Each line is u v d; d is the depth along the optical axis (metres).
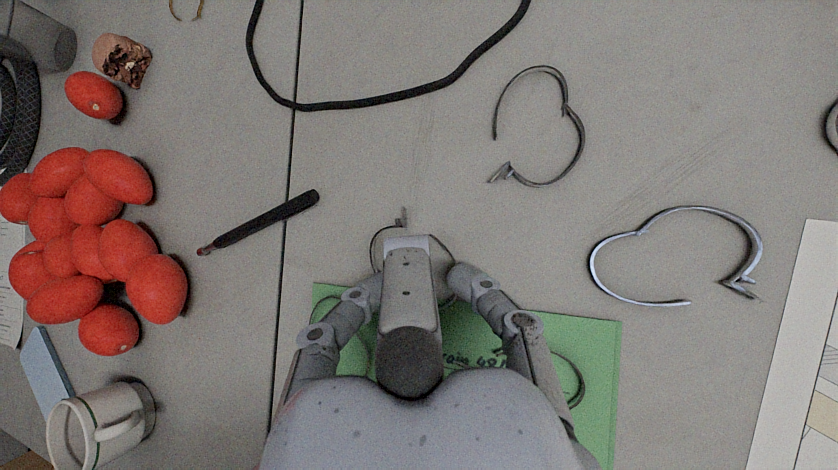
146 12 0.363
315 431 0.062
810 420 0.158
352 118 0.259
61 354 0.426
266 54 0.294
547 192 0.204
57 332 0.430
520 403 0.064
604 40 0.193
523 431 0.060
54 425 0.320
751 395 0.166
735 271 0.169
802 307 0.159
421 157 0.236
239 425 0.303
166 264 0.306
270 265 0.290
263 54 0.296
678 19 0.179
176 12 0.343
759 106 0.166
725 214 0.167
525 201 0.209
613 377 0.189
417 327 0.080
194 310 0.328
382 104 0.249
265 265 0.292
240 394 0.303
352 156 0.259
